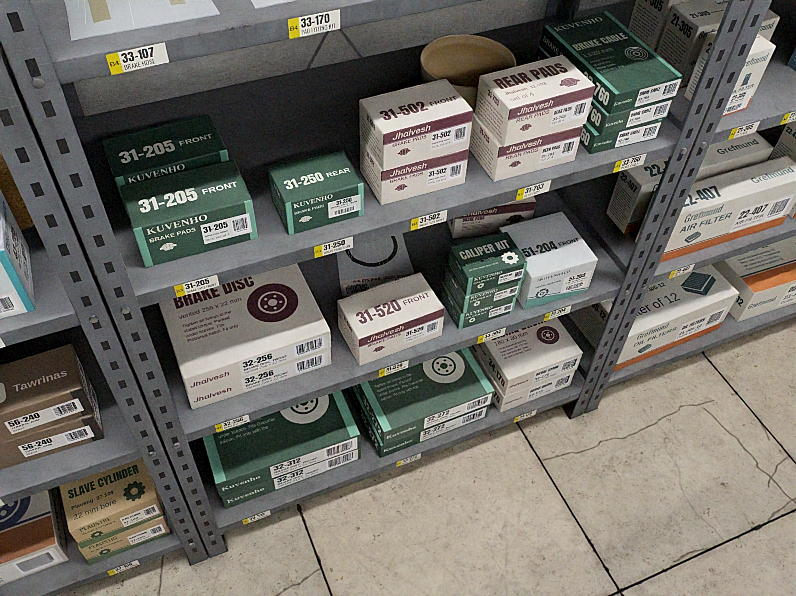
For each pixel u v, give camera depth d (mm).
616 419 2017
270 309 1419
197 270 1106
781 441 1989
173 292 1097
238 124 1327
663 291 1952
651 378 2105
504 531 1809
